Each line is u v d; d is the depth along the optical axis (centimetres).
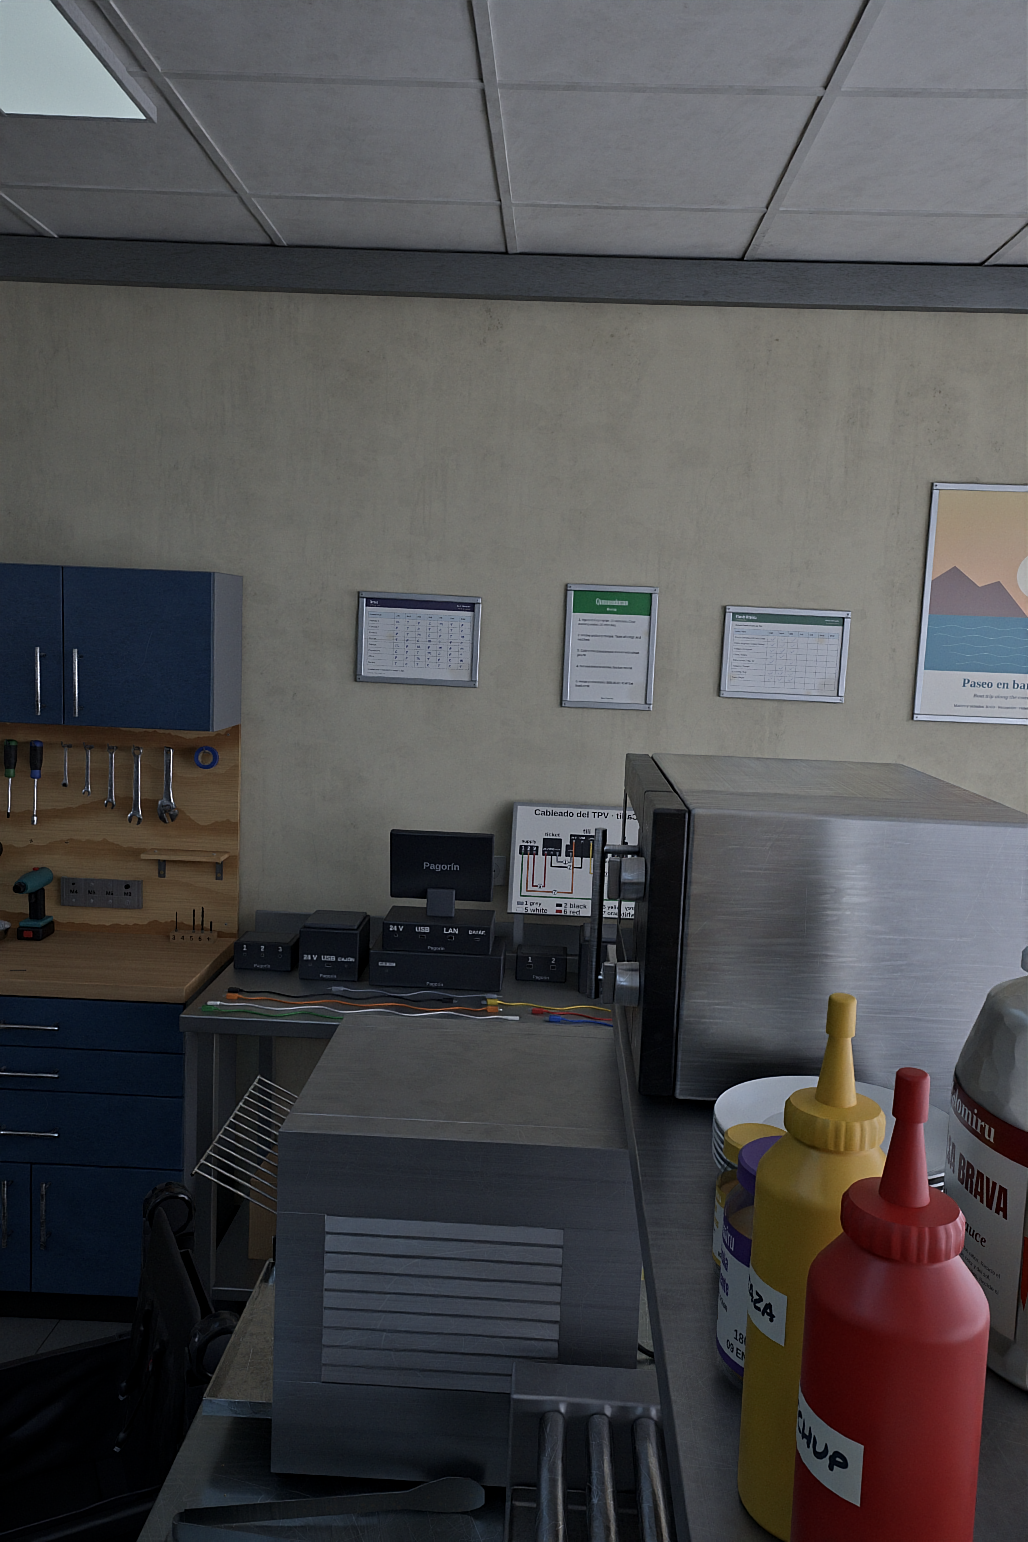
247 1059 345.0
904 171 249.9
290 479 324.8
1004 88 212.1
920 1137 46.4
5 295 322.0
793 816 101.8
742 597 323.9
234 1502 124.1
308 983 298.0
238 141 248.1
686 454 320.0
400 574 326.7
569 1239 121.3
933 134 231.6
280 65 213.6
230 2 192.9
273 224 298.8
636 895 107.2
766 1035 104.1
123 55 212.9
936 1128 93.3
